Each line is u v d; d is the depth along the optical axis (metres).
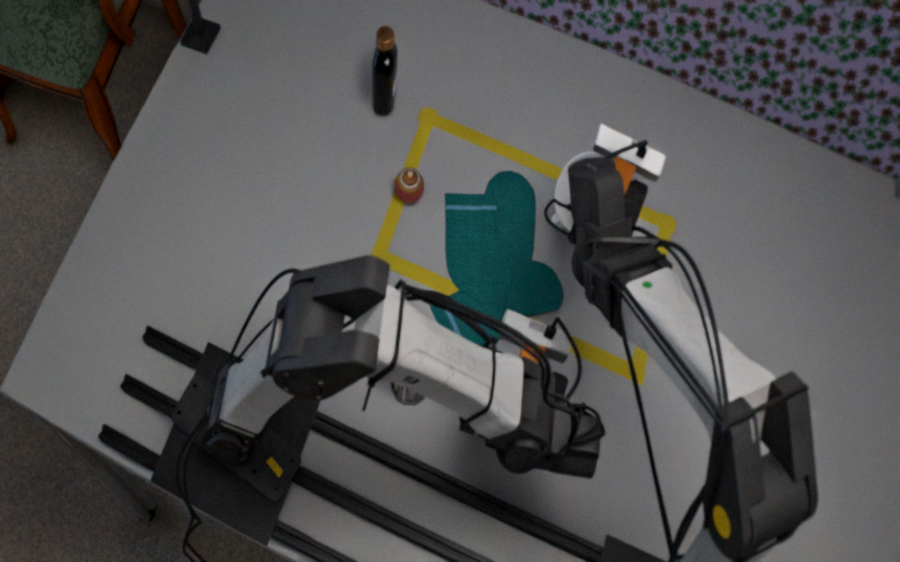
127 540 1.776
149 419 1.108
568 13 1.317
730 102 1.288
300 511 1.052
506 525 1.036
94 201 1.251
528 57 1.335
